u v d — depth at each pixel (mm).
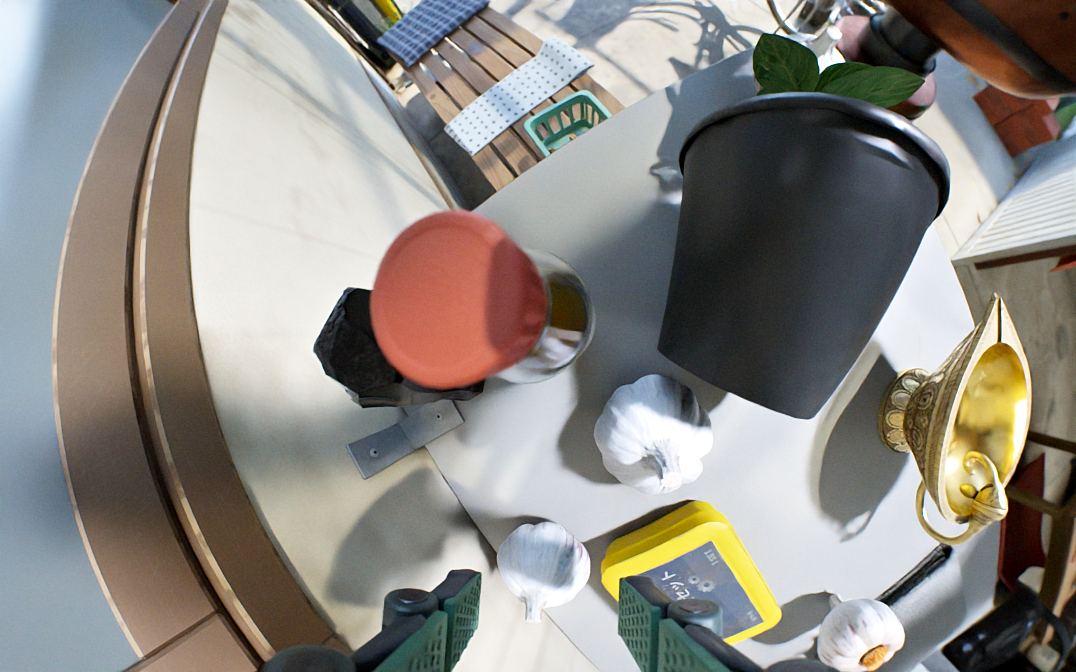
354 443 140
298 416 120
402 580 113
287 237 167
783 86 67
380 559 112
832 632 79
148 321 63
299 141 228
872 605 75
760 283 62
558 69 526
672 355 92
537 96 554
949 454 69
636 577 82
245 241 130
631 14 828
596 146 141
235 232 124
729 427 130
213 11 123
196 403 73
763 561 124
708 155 70
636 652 58
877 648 57
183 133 93
